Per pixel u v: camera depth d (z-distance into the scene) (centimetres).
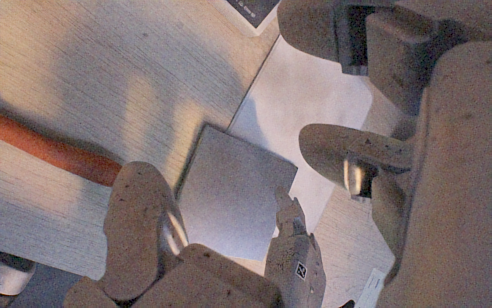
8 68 29.4
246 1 40.0
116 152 36.8
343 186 14.3
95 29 33.7
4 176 30.3
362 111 62.0
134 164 10.3
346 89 58.5
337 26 10.5
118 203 8.5
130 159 37.9
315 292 32.6
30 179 31.7
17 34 29.4
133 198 8.6
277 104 49.6
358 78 60.1
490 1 7.3
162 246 8.4
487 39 5.9
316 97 54.2
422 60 7.3
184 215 41.9
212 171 43.6
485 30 6.0
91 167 32.9
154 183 9.3
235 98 45.4
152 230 7.4
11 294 47.8
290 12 11.7
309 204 56.6
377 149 12.7
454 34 6.8
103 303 6.0
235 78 44.9
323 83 54.8
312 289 31.7
